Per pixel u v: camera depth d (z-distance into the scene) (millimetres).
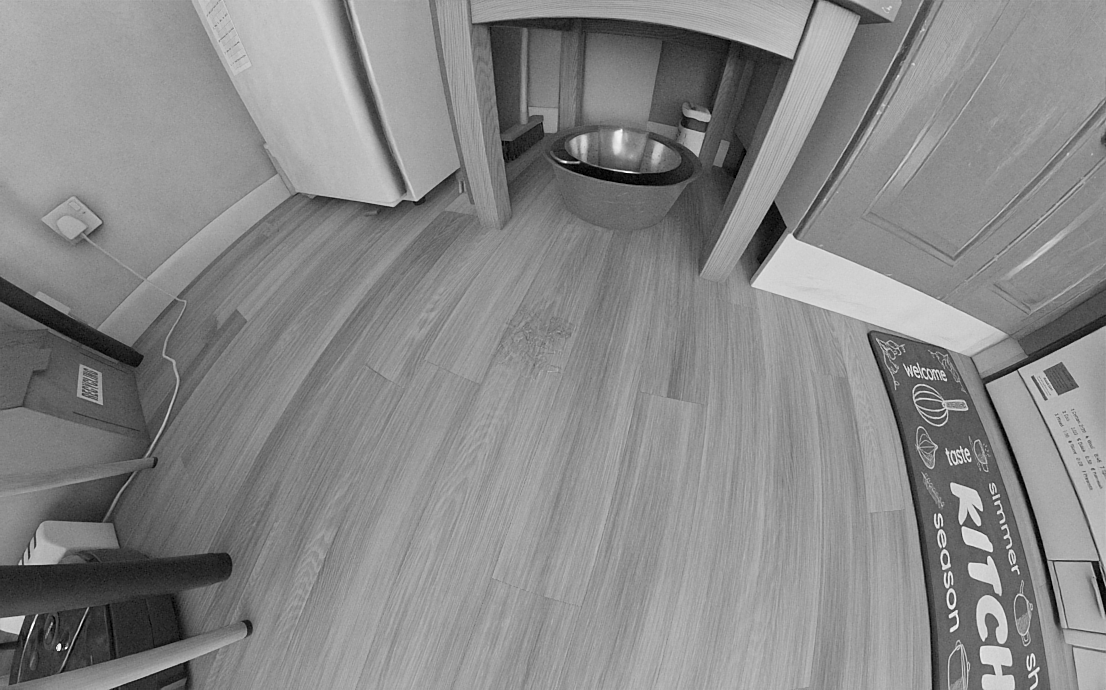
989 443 198
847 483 223
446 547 178
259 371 243
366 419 248
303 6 142
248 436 181
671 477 249
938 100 118
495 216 466
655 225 536
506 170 657
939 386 300
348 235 465
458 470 234
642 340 364
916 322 357
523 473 243
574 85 614
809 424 284
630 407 303
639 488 241
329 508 168
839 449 256
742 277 461
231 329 271
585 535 205
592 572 180
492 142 370
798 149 240
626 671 110
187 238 292
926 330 359
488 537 193
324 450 209
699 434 282
